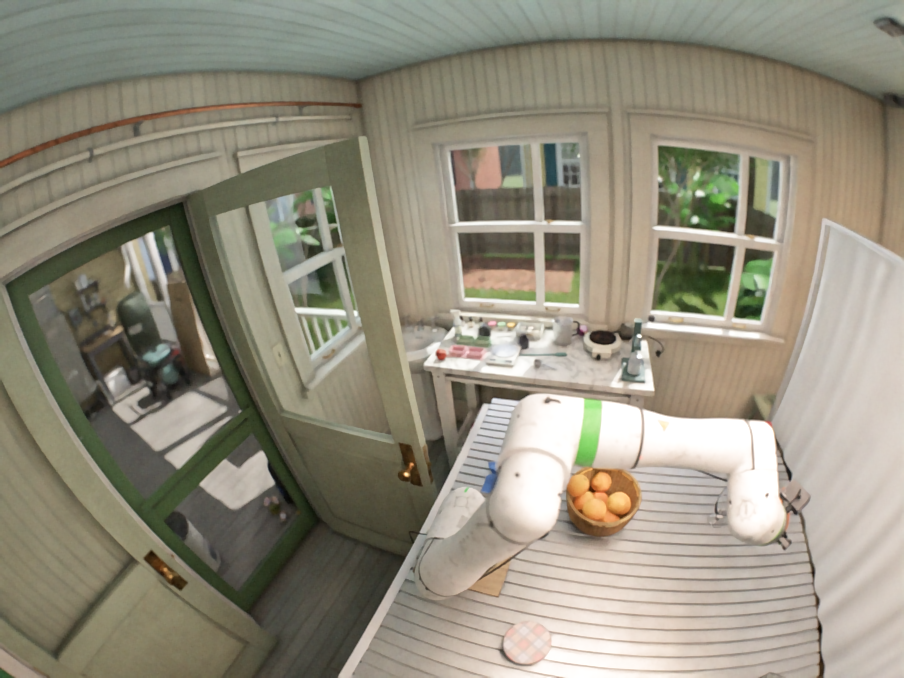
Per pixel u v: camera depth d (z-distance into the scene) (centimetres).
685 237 163.5
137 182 83.6
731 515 44.7
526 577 86.4
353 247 92.1
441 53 153.3
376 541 184.0
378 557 183.6
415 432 119.9
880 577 24.9
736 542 76.5
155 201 92.2
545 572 86.8
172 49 65.4
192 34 62.9
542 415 58.3
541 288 212.8
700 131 129.7
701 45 106.6
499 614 77.4
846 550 43.2
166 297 392.6
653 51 119.9
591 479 106.3
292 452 163.4
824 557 52.6
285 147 142.4
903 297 37.1
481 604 81.8
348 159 79.8
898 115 48.4
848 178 96.5
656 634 61.7
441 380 201.3
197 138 103.2
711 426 51.9
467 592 84.6
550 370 177.0
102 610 54.8
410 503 147.0
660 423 54.7
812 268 131.3
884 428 42.4
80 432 78.7
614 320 200.7
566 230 189.7
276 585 164.1
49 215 55.5
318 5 75.4
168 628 77.7
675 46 113.4
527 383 186.2
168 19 48.2
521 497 45.6
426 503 141.6
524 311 224.7
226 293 122.2
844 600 34.1
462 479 122.8
